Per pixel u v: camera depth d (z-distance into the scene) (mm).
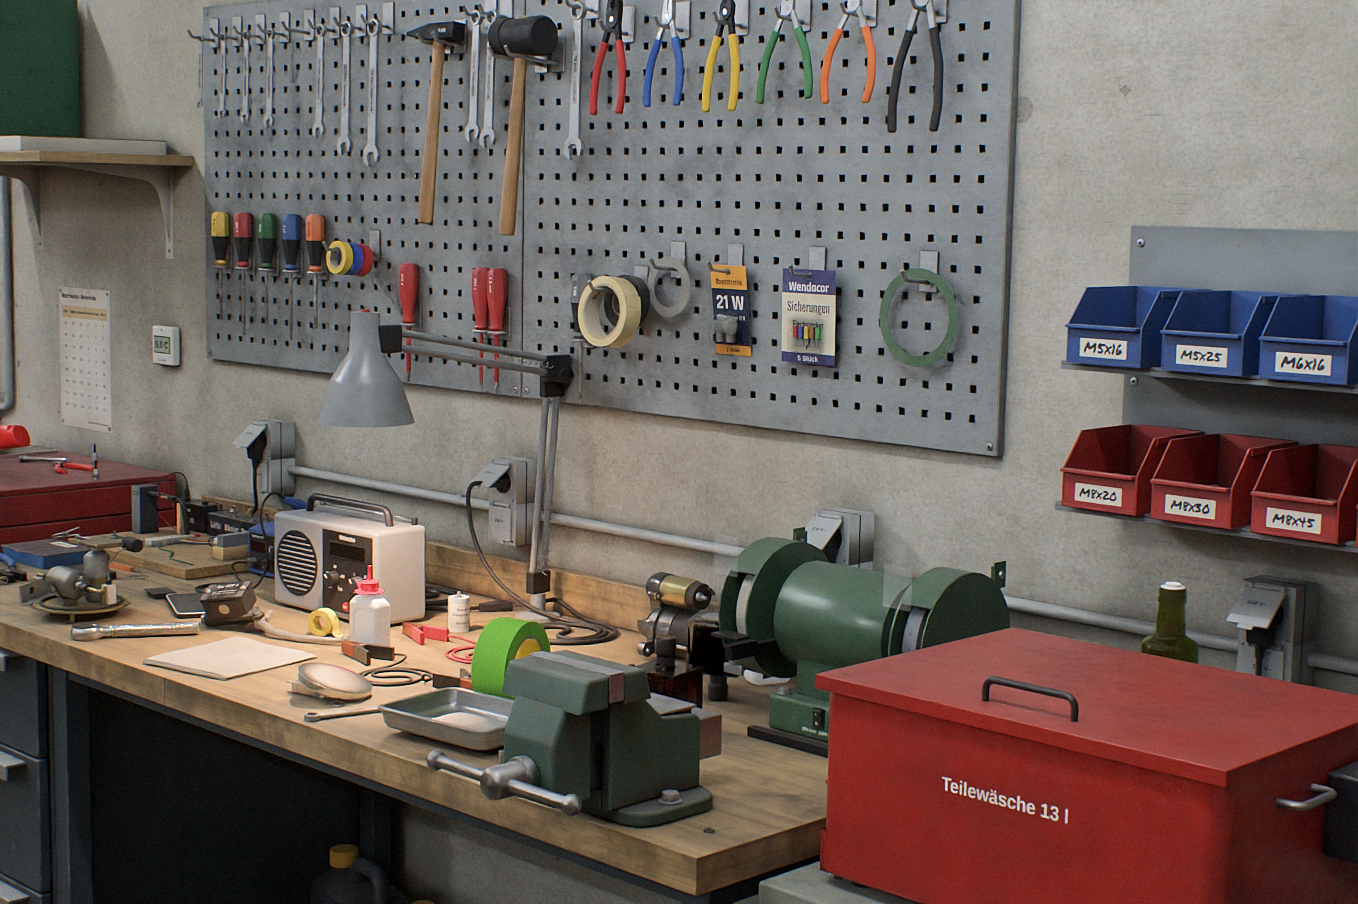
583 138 3004
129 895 3132
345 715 2487
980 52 2481
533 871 3240
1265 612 2186
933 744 1901
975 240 2508
